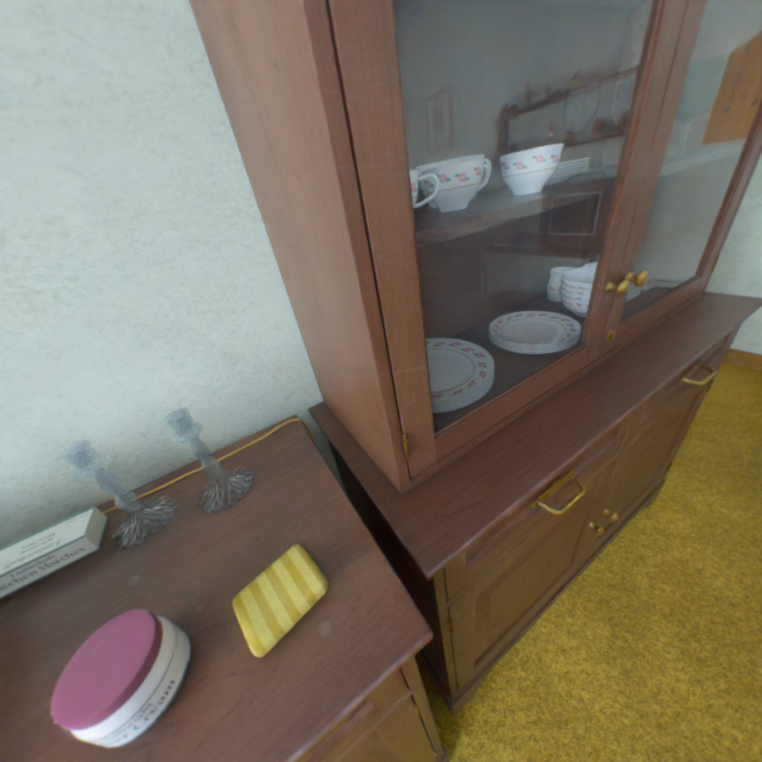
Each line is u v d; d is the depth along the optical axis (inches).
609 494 30.07
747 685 29.79
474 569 18.75
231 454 22.17
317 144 9.57
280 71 9.72
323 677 10.90
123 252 17.54
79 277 16.99
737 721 28.10
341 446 22.14
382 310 12.15
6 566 15.60
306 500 17.63
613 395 21.81
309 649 11.66
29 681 12.34
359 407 17.88
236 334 22.43
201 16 14.02
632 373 23.53
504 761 28.43
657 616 35.21
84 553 16.78
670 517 44.09
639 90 15.33
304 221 13.29
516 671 33.35
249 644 11.53
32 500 19.85
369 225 10.51
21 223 15.18
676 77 16.06
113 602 14.49
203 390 22.74
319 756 12.65
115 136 15.69
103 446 20.77
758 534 40.42
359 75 8.67
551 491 20.46
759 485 45.77
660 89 15.76
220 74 15.06
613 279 20.92
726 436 53.92
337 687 10.61
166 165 17.08
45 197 15.26
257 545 15.73
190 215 18.45
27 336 16.83
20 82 13.62
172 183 17.49
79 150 15.25
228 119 17.68
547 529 23.61
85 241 16.58
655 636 33.83
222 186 18.71
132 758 10.00
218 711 10.61
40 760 10.33
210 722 10.41
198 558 15.68
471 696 31.80
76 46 14.02
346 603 12.77
